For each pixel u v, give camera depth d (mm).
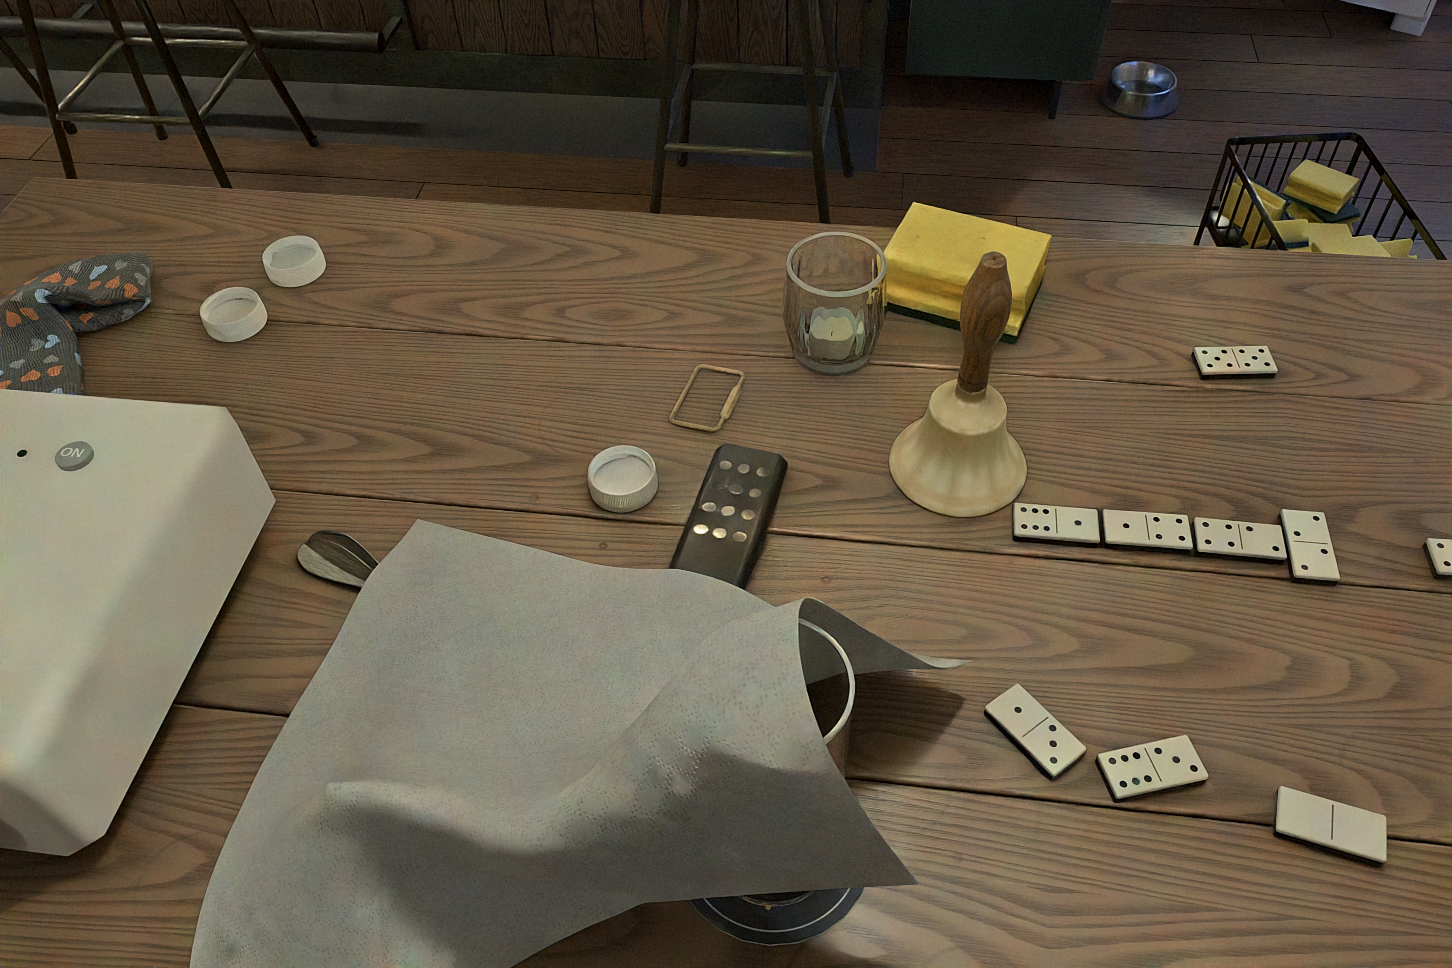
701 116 2801
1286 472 701
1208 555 658
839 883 495
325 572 665
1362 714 594
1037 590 650
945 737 592
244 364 790
